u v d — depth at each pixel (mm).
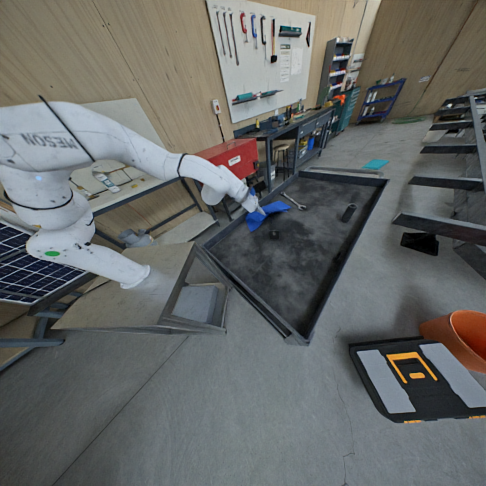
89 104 1057
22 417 928
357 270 1176
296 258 441
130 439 771
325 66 2848
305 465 626
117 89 1131
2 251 922
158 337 1094
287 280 394
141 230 1479
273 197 749
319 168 814
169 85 1332
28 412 939
